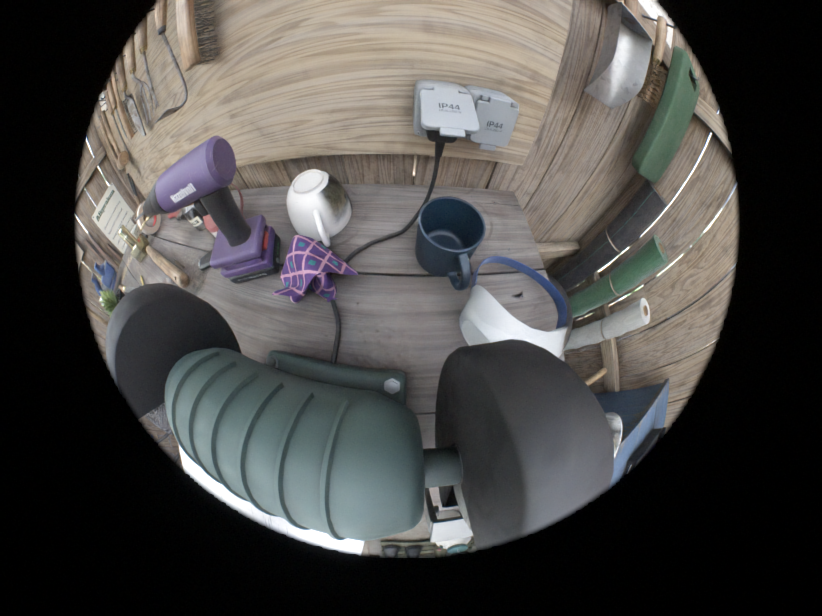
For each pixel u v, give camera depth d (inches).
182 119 7.08
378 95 9.59
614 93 5.66
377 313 9.46
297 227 11.23
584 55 6.22
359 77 8.62
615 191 16.57
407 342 8.55
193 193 4.50
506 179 17.34
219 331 4.32
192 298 3.40
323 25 5.79
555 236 25.64
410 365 7.79
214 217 6.23
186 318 2.85
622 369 10.02
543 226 23.47
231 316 8.00
